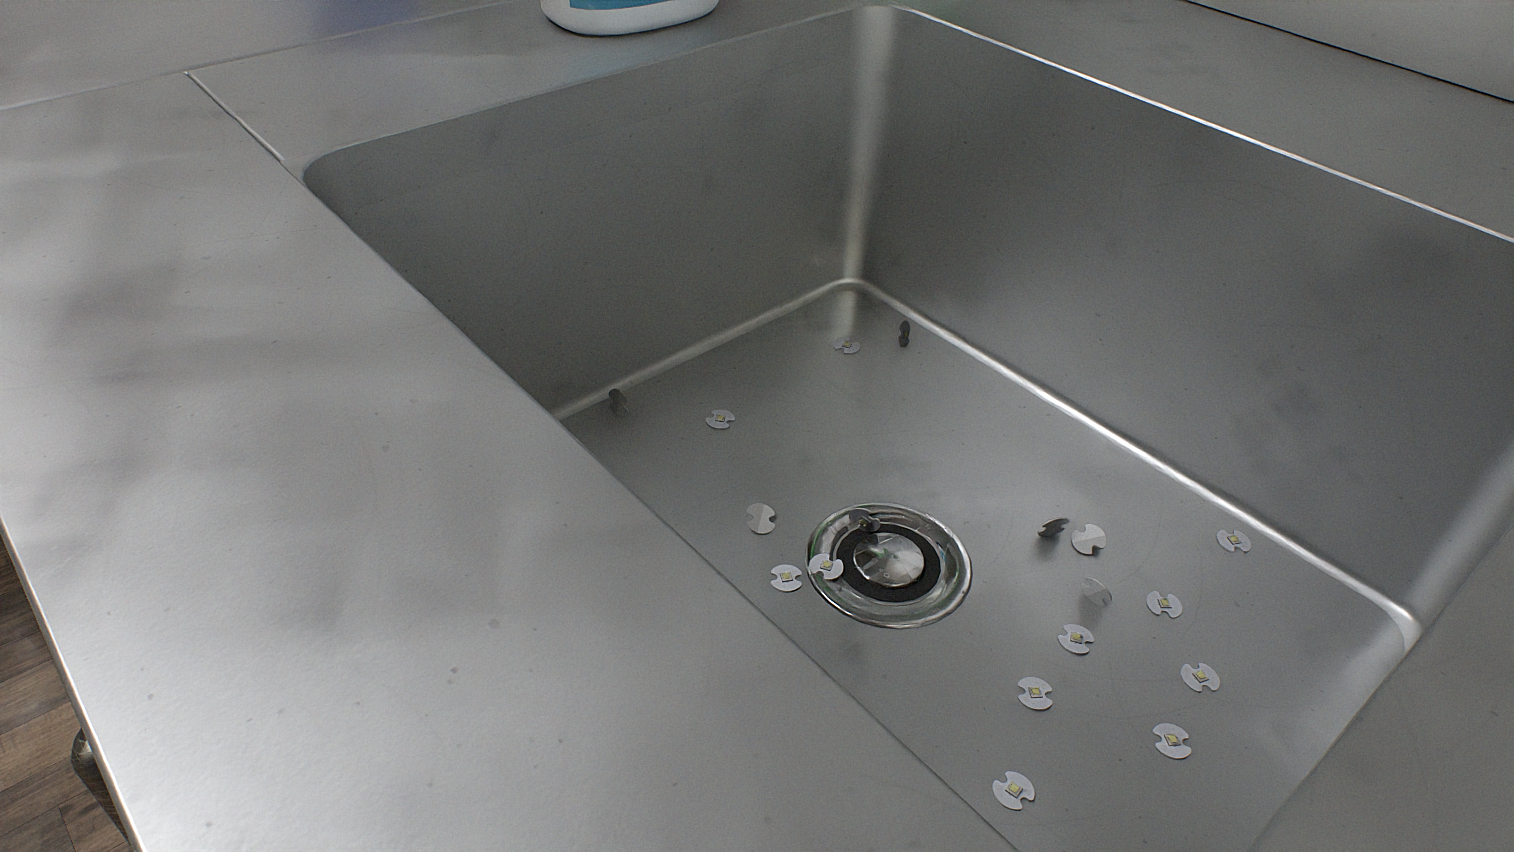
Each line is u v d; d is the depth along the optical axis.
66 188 0.364
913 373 0.594
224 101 0.424
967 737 0.411
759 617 0.229
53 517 0.244
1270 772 0.404
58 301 0.311
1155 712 0.424
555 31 0.499
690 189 0.534
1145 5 0.563
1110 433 0.557
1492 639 0.232
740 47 0.507
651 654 0.220
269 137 0.400
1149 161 0.475
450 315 0.474
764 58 0.521
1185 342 0.500
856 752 0.204
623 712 0.209
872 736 0.207
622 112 0.479
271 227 0.349
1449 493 0.433
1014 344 0.587
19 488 0.250
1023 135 0.523
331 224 0.352
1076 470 0.536
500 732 0.204
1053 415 0.570
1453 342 0.407
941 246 0.599
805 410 0.565
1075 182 0.511
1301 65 0.502
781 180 0.578
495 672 0.215
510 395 0.285
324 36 0.483
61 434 0.266
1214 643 0.452
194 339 0.299
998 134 0.535
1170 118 0.459
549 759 0.200
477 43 0.483
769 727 0.207
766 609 0.457
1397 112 0.462
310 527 0.244
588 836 0.188
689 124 0.511
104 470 0.256
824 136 0.583
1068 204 0.519
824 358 0.602
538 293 0.502
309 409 0.277
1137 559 0.489
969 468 0.534
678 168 0.521
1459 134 0.446
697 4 0.511
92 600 0.225
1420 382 0.423
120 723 0.202
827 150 0.591
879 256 0.644
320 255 0.336
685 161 0.522
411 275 0.449
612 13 0.487
